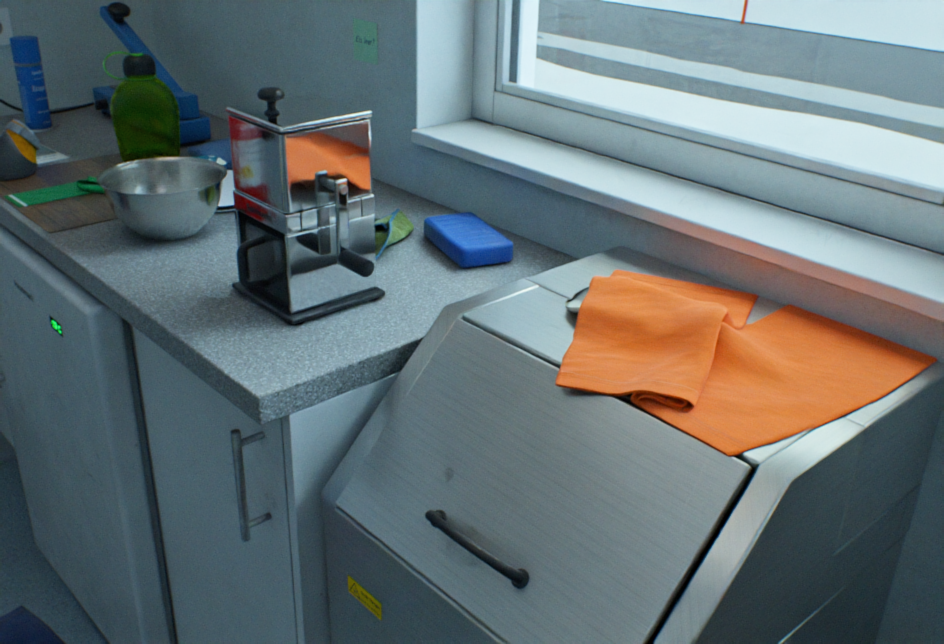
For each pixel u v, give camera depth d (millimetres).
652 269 1350
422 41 1676
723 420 979
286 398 1135
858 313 1185
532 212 1570
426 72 1705
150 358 1447
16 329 1757
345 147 1239
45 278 1538
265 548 1318
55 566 2070
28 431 1909
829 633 1137
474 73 1771
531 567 986
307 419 1169
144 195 1451
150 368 1459
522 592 978
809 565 1009
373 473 1152
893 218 1252
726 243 1283
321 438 1196
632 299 1165
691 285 1292
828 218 1321
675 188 1444
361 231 1306
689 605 892
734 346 1079
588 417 1031
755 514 898
